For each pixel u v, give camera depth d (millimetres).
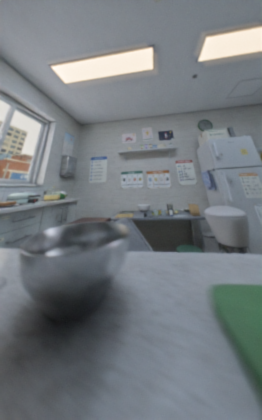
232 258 201
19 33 1267
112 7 1114
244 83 2025
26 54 1463
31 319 118
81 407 69
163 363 85
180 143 2546
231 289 127
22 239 1113
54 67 1605
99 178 2539
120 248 136
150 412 67
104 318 116
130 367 84
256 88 2144
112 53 1470
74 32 1278
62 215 1550
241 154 1730
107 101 2307
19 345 99
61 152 2325
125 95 2177
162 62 1627
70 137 2618
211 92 2196
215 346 93
